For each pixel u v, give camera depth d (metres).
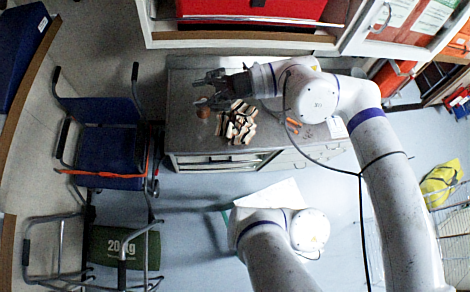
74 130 1.384
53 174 1.075
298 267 0.322
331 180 1.566
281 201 0.858
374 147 0.309
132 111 1.130
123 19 0.932
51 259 0.857
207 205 1.507
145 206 1.496
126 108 1.100
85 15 0.892
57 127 1.175
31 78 0.644
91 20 0.920
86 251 1.253
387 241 0.202
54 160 1.106
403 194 0.221
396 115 1.888
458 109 1.769
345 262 1.156
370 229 1.276
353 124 0.379
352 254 1.184
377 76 1.018
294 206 0.841
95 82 1.341
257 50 1.127
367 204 1.406
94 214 1.321
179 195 1.551
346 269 1.120
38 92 1.003
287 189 0.887
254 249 0.444
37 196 0.892
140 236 1.281
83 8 0.858
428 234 0.158
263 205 0.853
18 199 0.747
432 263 0.125
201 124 1.025
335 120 1.020
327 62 1.170
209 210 1.486
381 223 0.230
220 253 1.300
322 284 1.085
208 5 0.541
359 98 0.392
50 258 0.851
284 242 0.443
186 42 0.604
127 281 1.159
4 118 0.546
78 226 1.243
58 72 1.051
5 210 0.646
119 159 1.216
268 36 0.599
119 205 1.490
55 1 0.806
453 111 1.865
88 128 1.328
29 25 0.642
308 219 0.573
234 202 0.866
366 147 0.325
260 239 0.471
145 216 1.453
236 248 0.565
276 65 0.550
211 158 1.381
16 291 0.521
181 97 1.109
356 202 1.431
